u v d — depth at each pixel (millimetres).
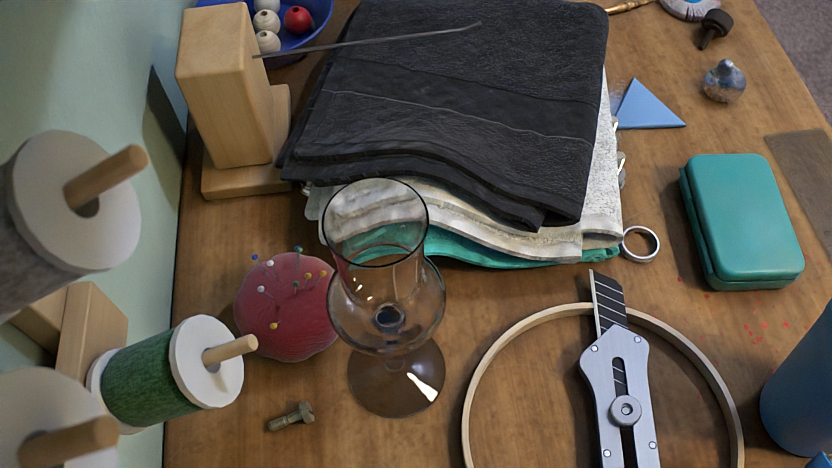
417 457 339
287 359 345
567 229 367
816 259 396
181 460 339
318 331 343
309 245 409
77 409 113
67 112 281
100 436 93
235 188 421
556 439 342
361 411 352
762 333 370
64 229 125
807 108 463
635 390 339
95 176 124
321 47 386
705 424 343
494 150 384
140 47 386
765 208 387
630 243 405
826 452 311
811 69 1673
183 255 407
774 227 380
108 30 337
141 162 123
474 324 378
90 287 235
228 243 411
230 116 385
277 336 338
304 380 362
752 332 371
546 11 445
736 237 377
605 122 410
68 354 220
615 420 327
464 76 422
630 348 352
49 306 220
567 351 368
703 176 401
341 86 421
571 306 372
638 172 434
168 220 407
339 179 380
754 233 378
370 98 413
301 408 342
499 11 449
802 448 315
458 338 374
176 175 433
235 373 221
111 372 213
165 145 417
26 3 251
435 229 371
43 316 216
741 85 450
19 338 223
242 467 337
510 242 369
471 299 387
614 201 375
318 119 410
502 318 380
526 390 357
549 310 371
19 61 243
